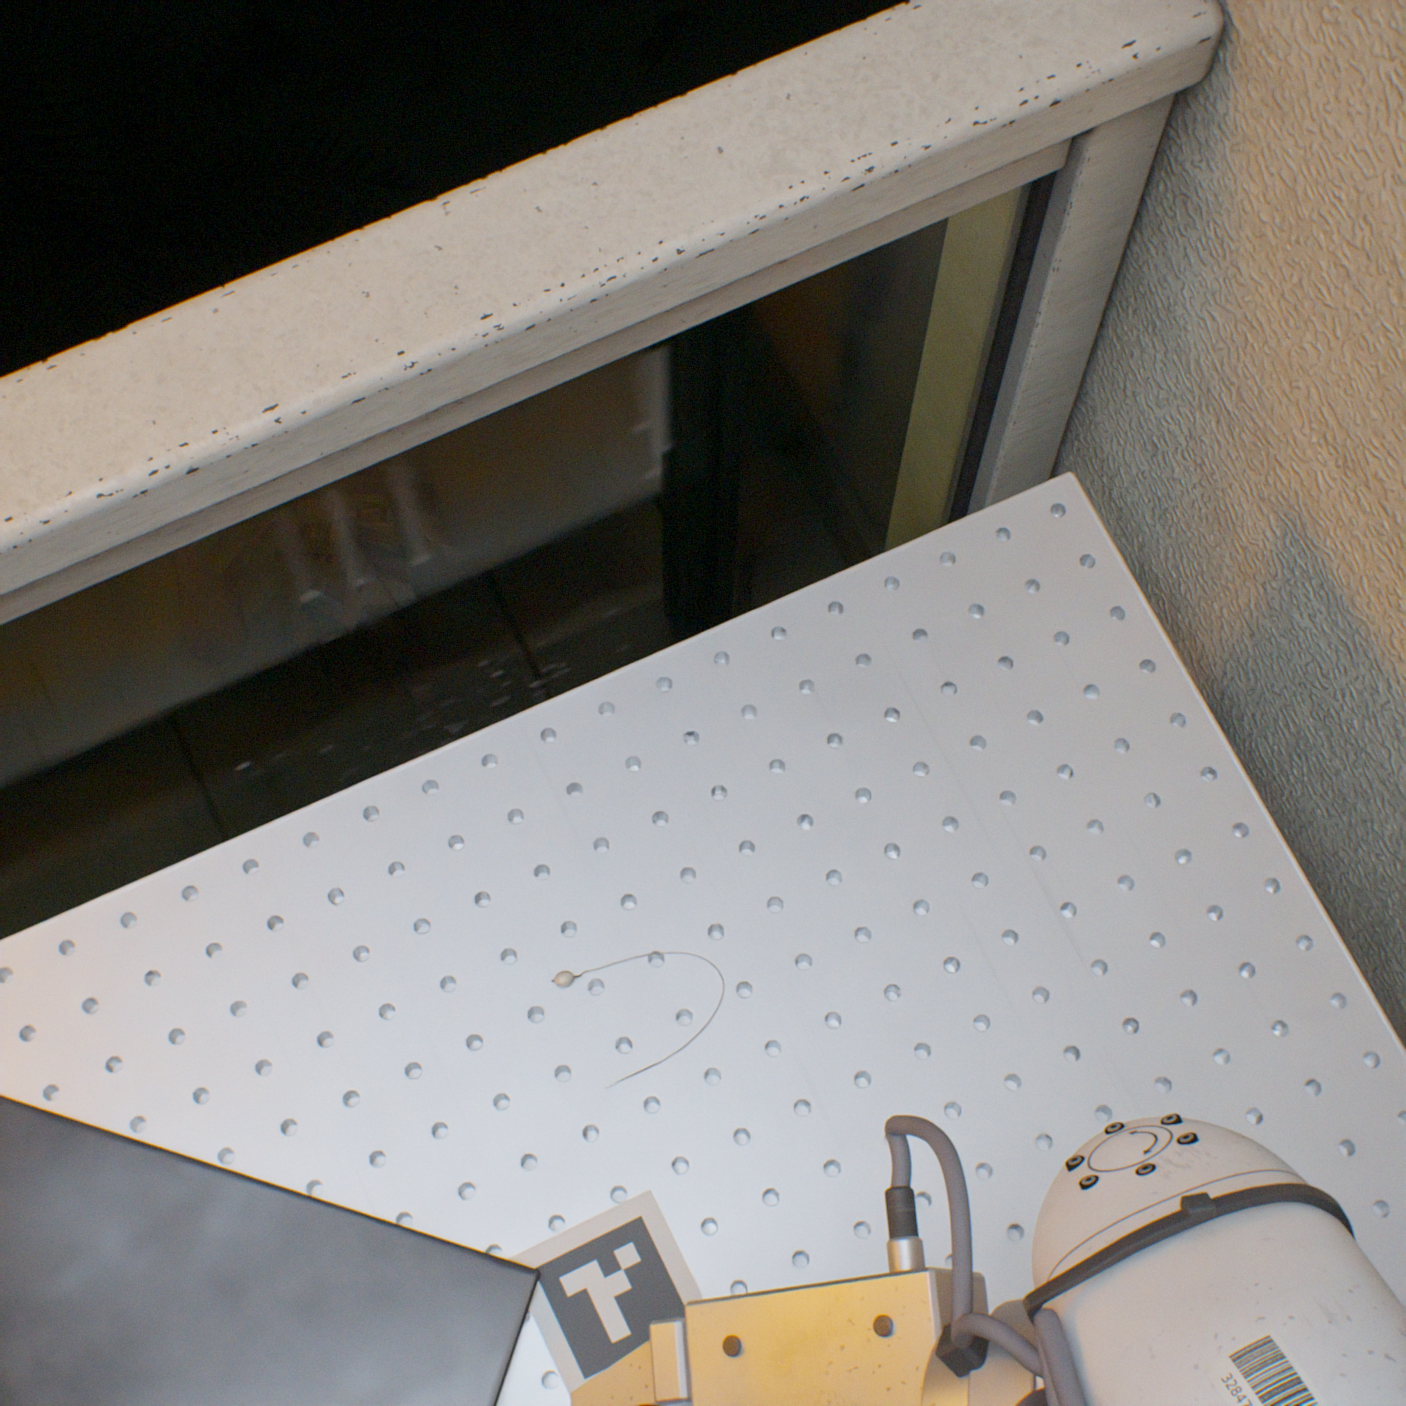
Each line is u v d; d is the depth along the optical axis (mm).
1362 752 1148
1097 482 1321
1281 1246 592
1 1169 934
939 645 1013
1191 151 1048
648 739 1000
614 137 943
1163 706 1005
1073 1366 597
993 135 956
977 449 1321
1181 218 1085
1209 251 1073
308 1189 947
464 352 921
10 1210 929
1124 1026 974
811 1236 936
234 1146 947
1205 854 985
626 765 1003
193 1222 928
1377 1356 557
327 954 971
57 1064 957
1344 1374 550
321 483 1007
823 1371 737
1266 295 1040
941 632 1015
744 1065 957
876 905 978
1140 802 992
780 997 966
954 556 1027
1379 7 863
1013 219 1122
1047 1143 959
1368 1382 550
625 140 943
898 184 957
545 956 971
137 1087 954
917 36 958
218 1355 912
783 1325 747
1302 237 988
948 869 983
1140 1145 663
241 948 972
